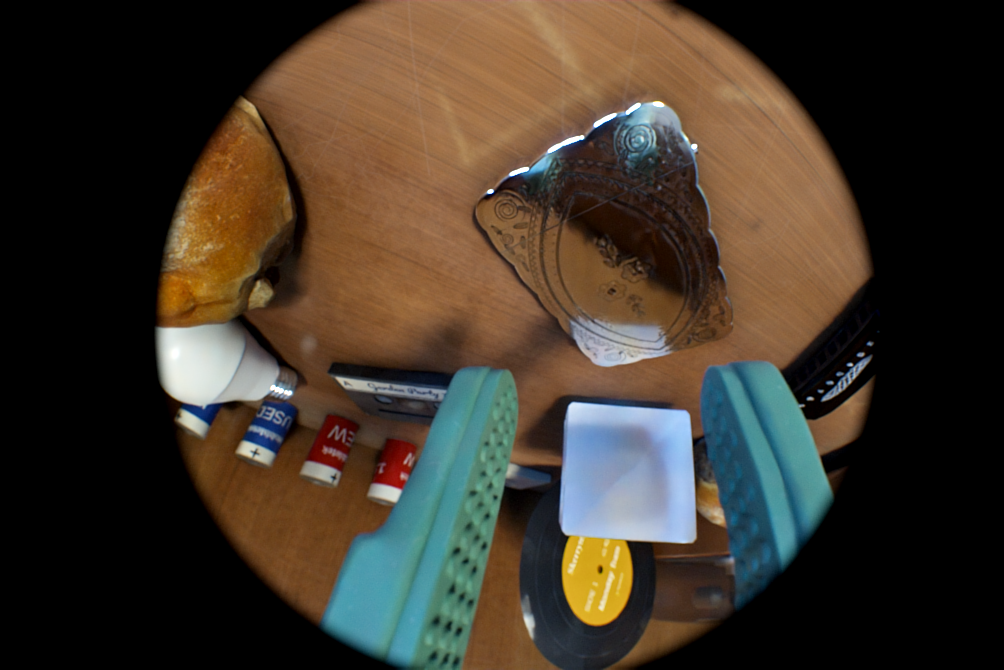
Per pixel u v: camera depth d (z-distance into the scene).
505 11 0.060
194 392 0.136
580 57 0.066
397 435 0.300
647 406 0.190
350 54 0.068
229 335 0.150
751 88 0.063
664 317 0.117
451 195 0.098
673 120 0.067
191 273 0.075
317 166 0.094
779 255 0.098
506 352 0.164
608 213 0.088
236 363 0.153
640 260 0.099
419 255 0.119
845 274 0.097
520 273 0.109
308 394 0.252
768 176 0.079
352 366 0.194
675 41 0.060
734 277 0.108
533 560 0.229
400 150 0.088
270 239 0.091
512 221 0.094
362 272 0.130
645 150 0.073
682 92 0.068
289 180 0.099
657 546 0.342
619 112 0.068
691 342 0.126
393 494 0.276
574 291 0.113
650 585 0.279
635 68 0.066
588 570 0.250
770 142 0.072
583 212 0.089
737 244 0.098
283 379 0.197
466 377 0.062
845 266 0.095
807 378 0.131
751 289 0.111
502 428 0.058
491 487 0.053
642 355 0.137
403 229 0.111
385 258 0.123
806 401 0.137
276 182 0.084
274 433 0.257
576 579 0.240
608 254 0.099
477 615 0.304
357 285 0.137
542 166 0.080
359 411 0.263
